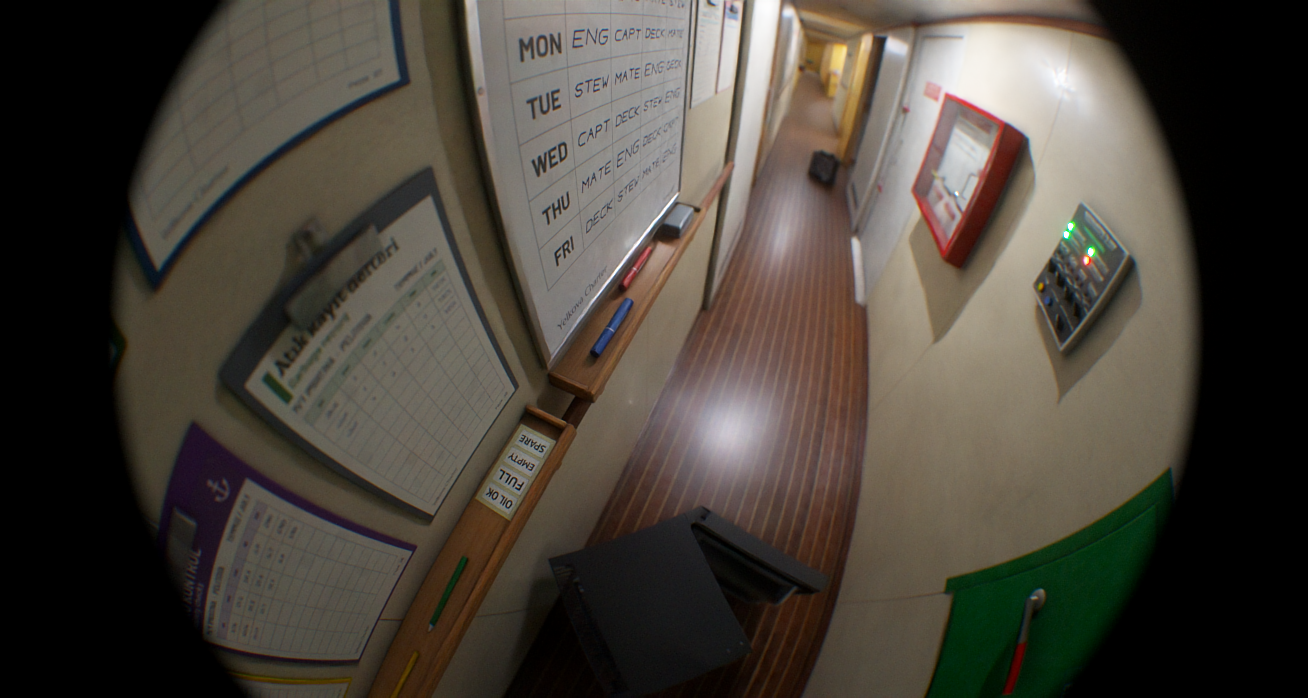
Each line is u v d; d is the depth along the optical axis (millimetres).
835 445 1522
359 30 98
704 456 1500
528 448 469
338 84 110
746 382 1758
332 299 166
